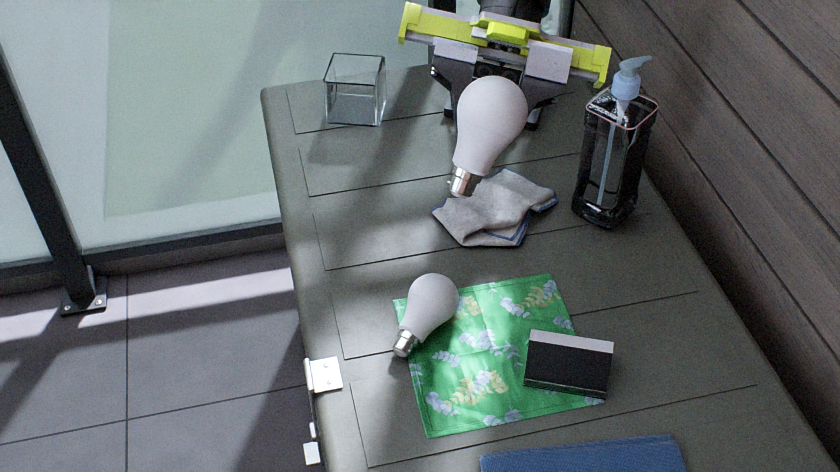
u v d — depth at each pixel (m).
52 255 1.677
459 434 0.926
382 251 1.121
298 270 1.102
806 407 1.046
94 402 1.606
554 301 1.057
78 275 1.727
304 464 1.510
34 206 1.589
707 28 1.123
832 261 0.949
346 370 0.989
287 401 1.604
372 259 1.111
